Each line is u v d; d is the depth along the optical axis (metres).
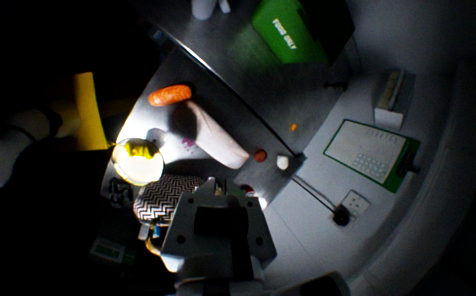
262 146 0.496
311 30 0.198
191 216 0.102
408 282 0.093
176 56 0.281
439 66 0.183
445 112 0.176
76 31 0.493
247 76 0.384
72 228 0.992
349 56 0.503
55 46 0.445
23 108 0.433
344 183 0.402
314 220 0.415
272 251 0.081
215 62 0.334
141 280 0.718
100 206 0.354
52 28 0.374
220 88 0.358
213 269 0.055
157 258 0.587
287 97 0.468
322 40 0.211
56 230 0.875
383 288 0.121
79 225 1.033
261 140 0.484
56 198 0.809
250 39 0.338
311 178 0.523
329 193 0.428
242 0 0.277
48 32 0.367
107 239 0.411
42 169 0.664
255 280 0.059
